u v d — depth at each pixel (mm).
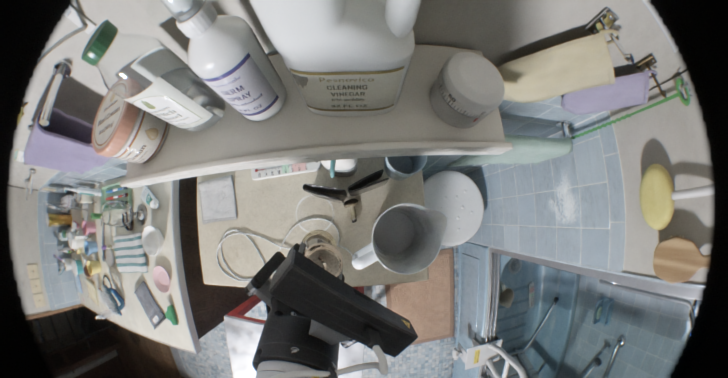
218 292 830
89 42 53
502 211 909
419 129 236
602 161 367
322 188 564
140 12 101
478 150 233
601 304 804
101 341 1160
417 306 1419
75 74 101
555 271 1244
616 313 671
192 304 647
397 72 158
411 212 556
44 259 338
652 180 190
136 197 603
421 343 1416
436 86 209
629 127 259
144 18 112
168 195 603
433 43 246
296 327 184
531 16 160
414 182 649
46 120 67
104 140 153
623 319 601
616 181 326
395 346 184
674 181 141
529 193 713
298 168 639
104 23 53
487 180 1026
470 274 1249
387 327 176
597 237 397
